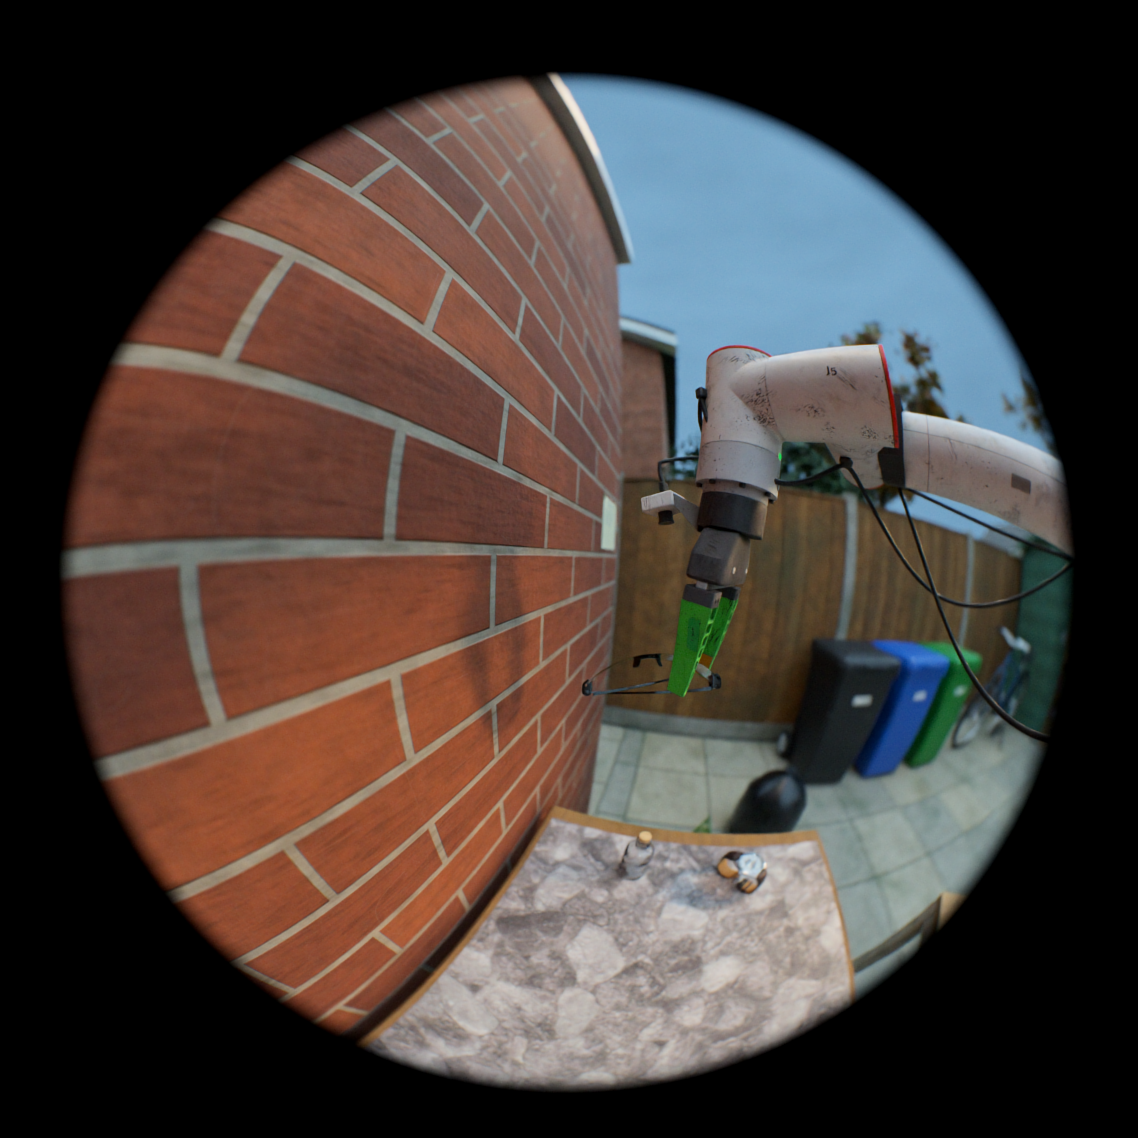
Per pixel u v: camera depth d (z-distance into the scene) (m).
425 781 0.171
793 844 0.236
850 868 0.385
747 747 1.587
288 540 0.087
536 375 0.279
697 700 1.803
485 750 0.253
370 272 0.072
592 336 0.458
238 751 0.053
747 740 1.667
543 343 0.280
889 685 0.822
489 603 0.252
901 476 0.126
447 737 0.200
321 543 0.105
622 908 0.203
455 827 0.198
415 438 0.150
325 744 0.101
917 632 1.082
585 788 0.783
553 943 0.150
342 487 0.111
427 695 0.181
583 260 0.360
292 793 0.073
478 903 0.213
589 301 0.421
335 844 0.085
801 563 1.494
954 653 0.615
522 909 0.199
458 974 0.085
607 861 0.288
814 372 0.115
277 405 0.065
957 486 0.072
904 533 1.115
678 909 0.187
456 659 0.212
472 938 0.142
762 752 1.498
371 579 0.136
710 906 0.179
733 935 0.121
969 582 0.747
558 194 0.197
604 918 0.188
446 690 0.201
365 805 0.116
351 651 0.124
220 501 0.052
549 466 0.342
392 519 0.146
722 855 0.265
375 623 0.140
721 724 1.737
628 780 1.402
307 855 0.064
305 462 0.088
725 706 1.732
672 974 0.088
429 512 0.173
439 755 0.190
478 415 0.203
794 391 0.135
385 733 0.143
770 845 0.254
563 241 0.266
